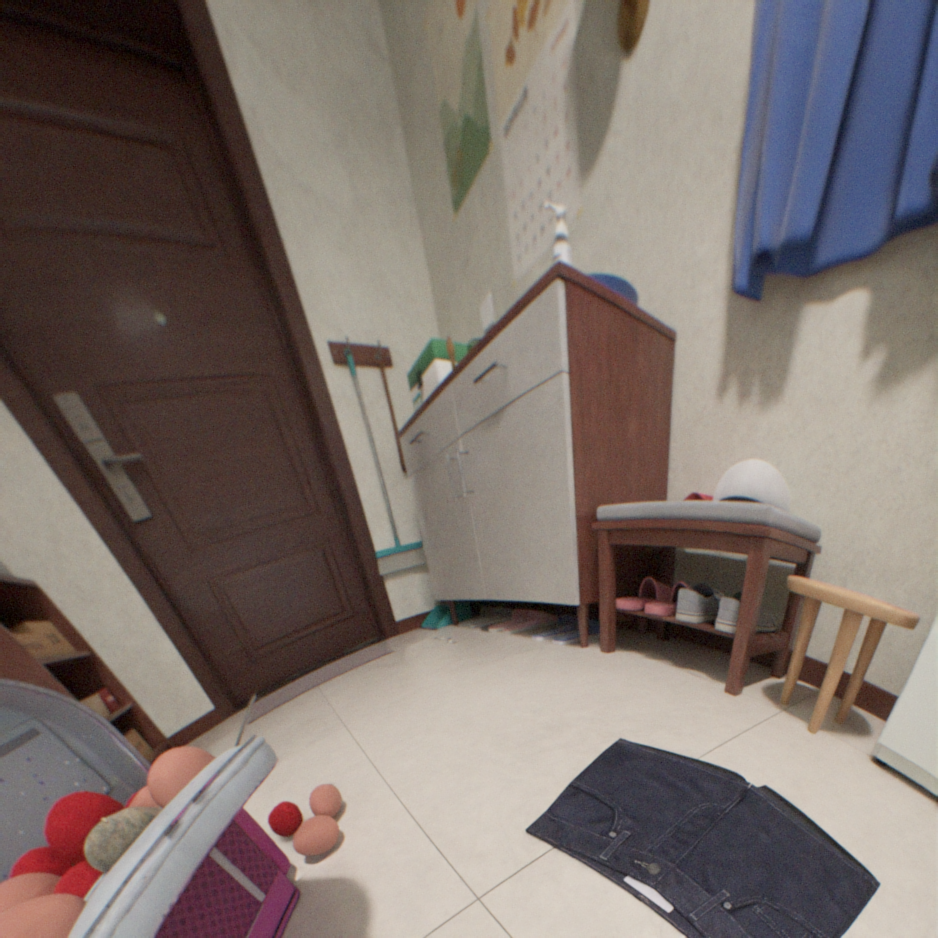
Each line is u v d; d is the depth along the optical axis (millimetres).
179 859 128
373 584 1205
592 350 314
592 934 367
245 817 337
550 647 991
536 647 1001
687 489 643
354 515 917
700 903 376
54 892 110
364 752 641
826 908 367
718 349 329
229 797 162
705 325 301
